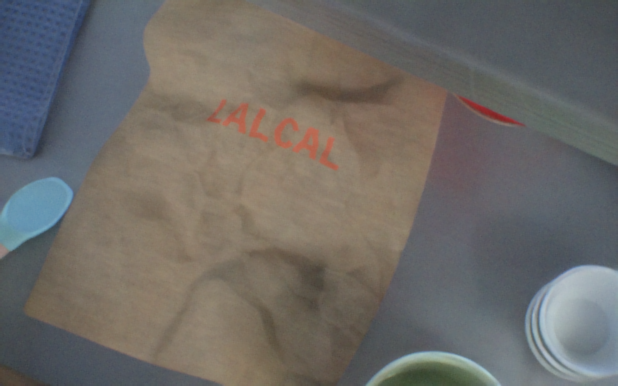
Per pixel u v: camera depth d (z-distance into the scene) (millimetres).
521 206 604
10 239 584
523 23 310
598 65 306
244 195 596
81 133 615
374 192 591
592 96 304
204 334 557
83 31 634
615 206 604
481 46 308
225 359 552
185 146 585
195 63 600
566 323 547
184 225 592
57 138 614
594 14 311
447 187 607
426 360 472
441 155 612
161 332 579
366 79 623
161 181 597
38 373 574
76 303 577
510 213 602
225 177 591
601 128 305
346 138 590
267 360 569
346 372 575
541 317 522
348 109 603
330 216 591
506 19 311
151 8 639
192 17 612
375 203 591
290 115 583
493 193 606
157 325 581
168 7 622
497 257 595
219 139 582
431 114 617
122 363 576
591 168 611
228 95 594
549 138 616
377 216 593
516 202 604
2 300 586
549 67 306
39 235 597
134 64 628
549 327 543
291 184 595
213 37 599
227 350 554
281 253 587
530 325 556
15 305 585
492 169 610
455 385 544
